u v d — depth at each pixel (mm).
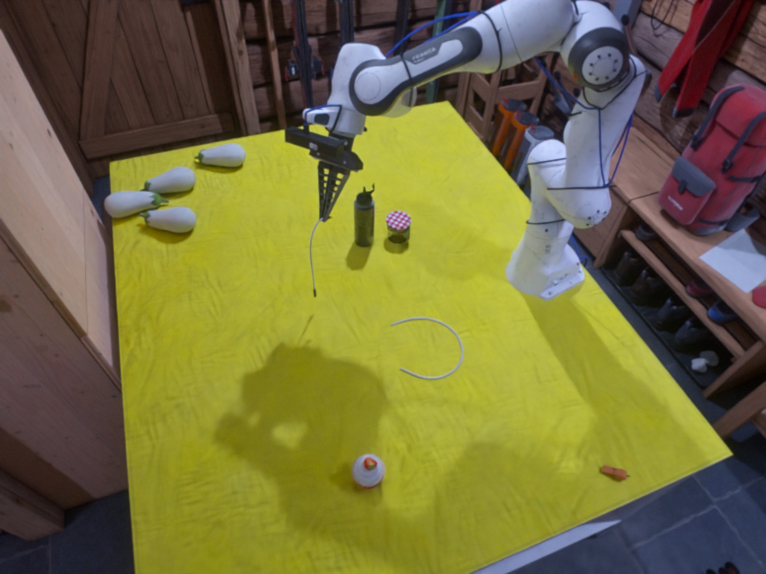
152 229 1501
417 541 989
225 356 1237
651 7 2214
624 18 2052
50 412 1288
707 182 1810
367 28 2619
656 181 2218
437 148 1804
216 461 1074
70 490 1615
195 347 1250
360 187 1654
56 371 1186
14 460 1383
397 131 1861
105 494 1721
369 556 969
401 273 1426
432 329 1310
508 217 1589
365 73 922
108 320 1340
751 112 1636
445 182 1685
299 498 1033
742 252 1957
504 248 1503
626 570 1641
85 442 1446
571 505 1042
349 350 1261
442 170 1725
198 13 2363
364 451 1100
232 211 1561
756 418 1771
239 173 1677
